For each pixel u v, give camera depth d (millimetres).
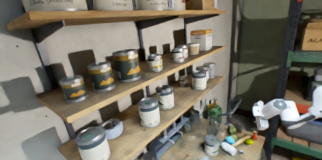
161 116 903
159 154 1318
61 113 466
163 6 710
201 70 1282
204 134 1502
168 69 801
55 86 697
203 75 1149
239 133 1462
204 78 1161
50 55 673
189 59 968
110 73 602
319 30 1448
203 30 1134
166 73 755
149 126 810
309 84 1761
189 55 1084
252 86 2962
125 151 672
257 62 2774
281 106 953
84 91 544
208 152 1249
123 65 651
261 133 2717
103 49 856
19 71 604
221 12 1144
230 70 2687
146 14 600
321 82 1629
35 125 672
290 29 1516
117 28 900
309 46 1530
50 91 666
